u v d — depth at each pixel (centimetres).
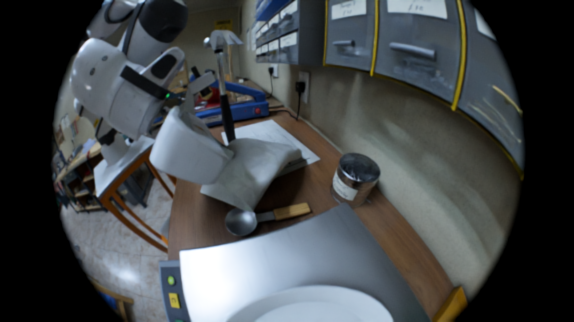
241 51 221.6
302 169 34.0
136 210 93.0
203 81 14.7
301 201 26.6
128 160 32.8
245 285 8.1
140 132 11.4
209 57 251.9
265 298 6.1
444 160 13.2
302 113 57.1
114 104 6.4
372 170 25.4
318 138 45.9
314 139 45.3
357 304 5.6
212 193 24.6
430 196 15.9
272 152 24.7
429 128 15.1
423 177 17.4
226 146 22.5
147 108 9.8
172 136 9.2
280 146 28.2
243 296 7.2
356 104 29.9
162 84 10.4
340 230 12.6
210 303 5.9
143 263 52.3
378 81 22.3
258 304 5.8
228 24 220.0
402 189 22.1
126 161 32.2
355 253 10.4
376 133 26.5
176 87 223.5
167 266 10.6
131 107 8.2
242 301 6.8
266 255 10.6
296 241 11.8
